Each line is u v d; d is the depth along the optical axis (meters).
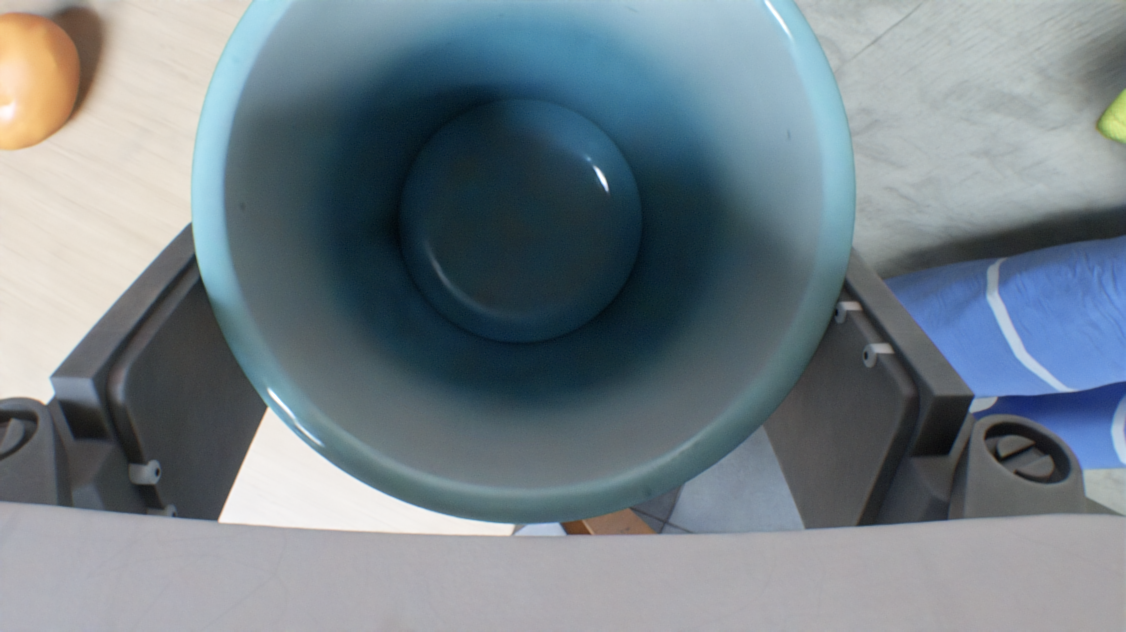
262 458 0.322
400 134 0.142
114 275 0.318
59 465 0.055
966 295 0.707
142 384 0.066
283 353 0.082
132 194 0.321
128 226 0.320
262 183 0.088
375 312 0.124
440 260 0.172
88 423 0.062
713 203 0.119
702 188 0.123
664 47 0.107
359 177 0.129
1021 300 0.622
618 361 0.126
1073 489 0.056
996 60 0.516
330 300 0.106
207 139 0.076
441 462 0.086
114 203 0.319
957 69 0.554
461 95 0.149
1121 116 0.380
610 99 0.143
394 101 0.126
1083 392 0.672
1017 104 0.552
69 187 0.317
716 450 0.083
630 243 0.171
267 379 0.079
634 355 0.124
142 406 0.066
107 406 0.063
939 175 0.737
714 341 0.100
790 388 0.083
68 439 0.064
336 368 0.093
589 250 0.174
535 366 0.143
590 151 0.171
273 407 0.080
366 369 0.101
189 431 0.077
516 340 0.169
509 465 0.089
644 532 0.399
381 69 0.111
